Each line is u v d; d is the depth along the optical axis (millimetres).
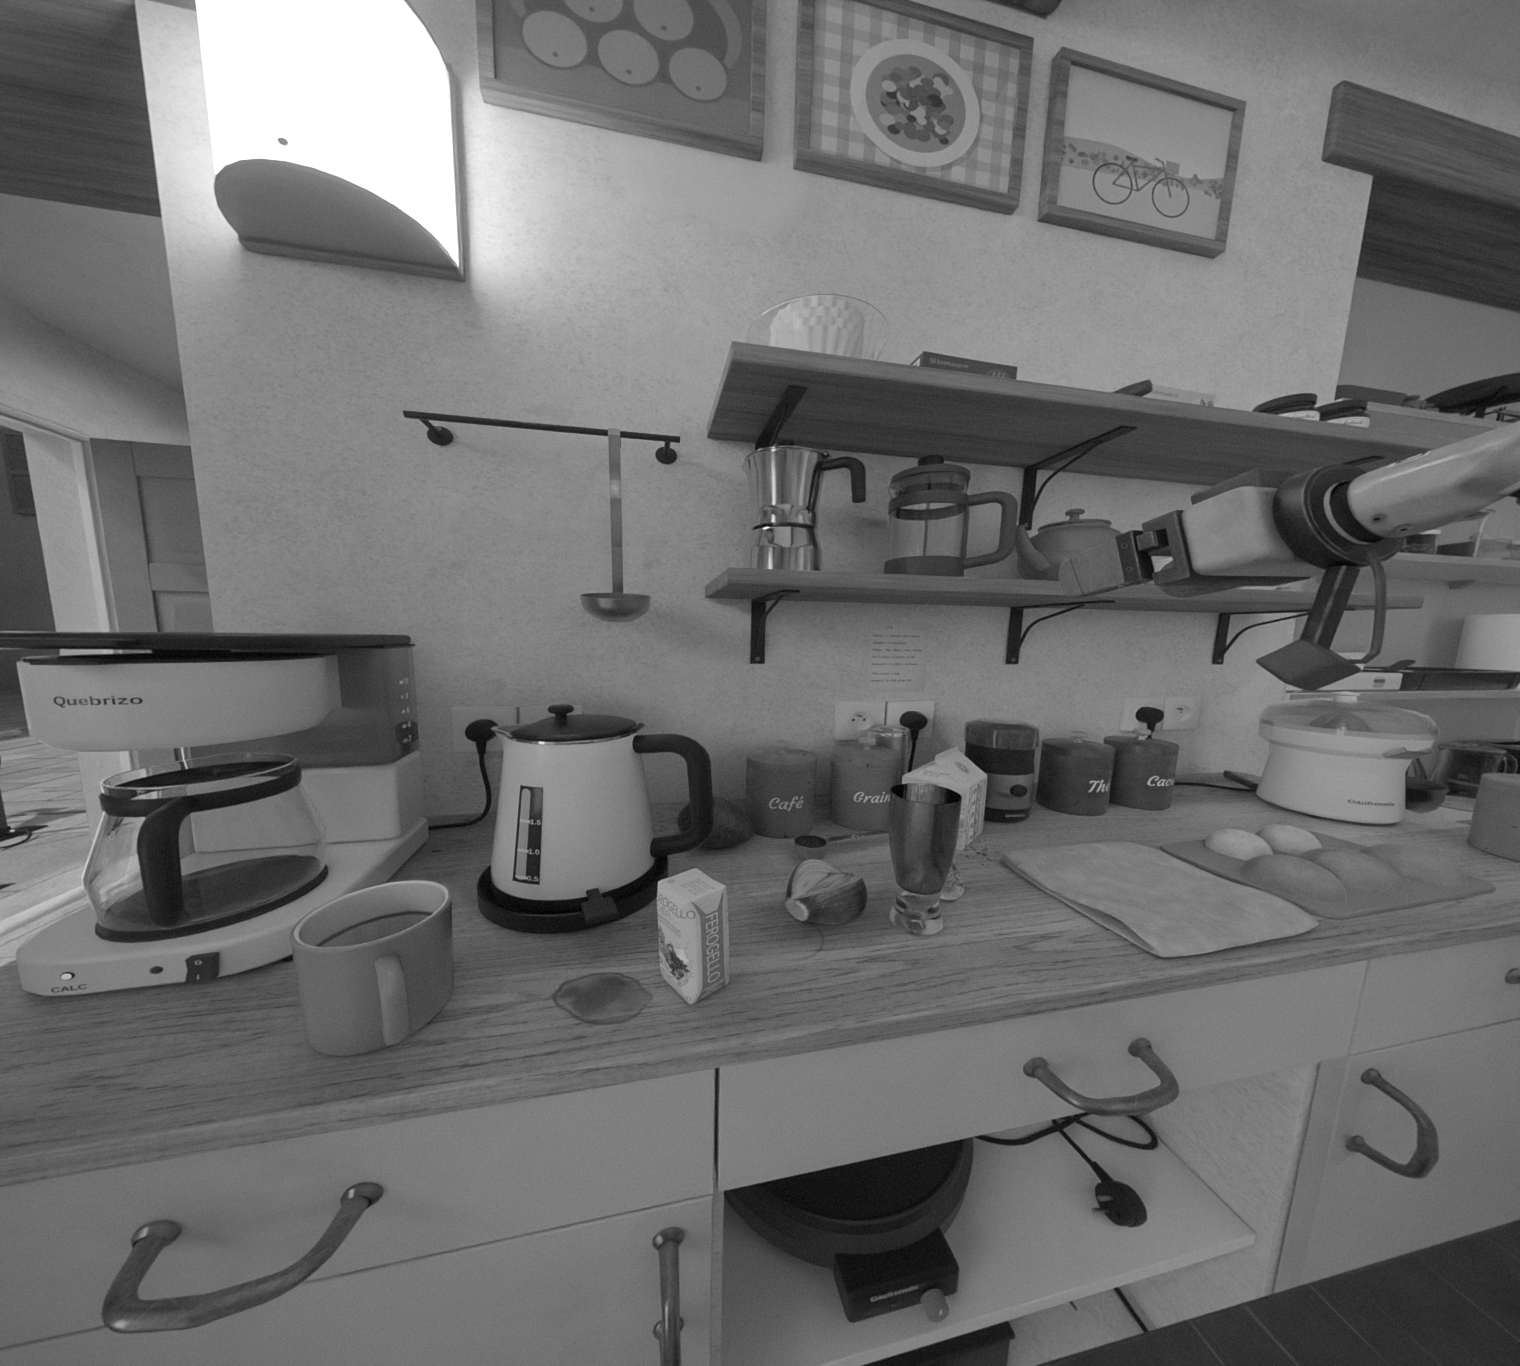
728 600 730
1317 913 462
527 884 426
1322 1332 250
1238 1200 530
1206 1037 410
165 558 1842
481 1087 279
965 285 736
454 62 578
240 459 589
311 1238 282
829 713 787
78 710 315
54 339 1652
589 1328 328
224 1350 281
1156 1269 489
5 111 629
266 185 484
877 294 712
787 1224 480
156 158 537
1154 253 790
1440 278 1088
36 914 1603
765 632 748
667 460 681
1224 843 581
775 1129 336
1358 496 229
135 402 1914
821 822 679
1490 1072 503
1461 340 1175
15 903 1677
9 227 1245
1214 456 732
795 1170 344
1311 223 840
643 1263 330
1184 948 396
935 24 664
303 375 590
